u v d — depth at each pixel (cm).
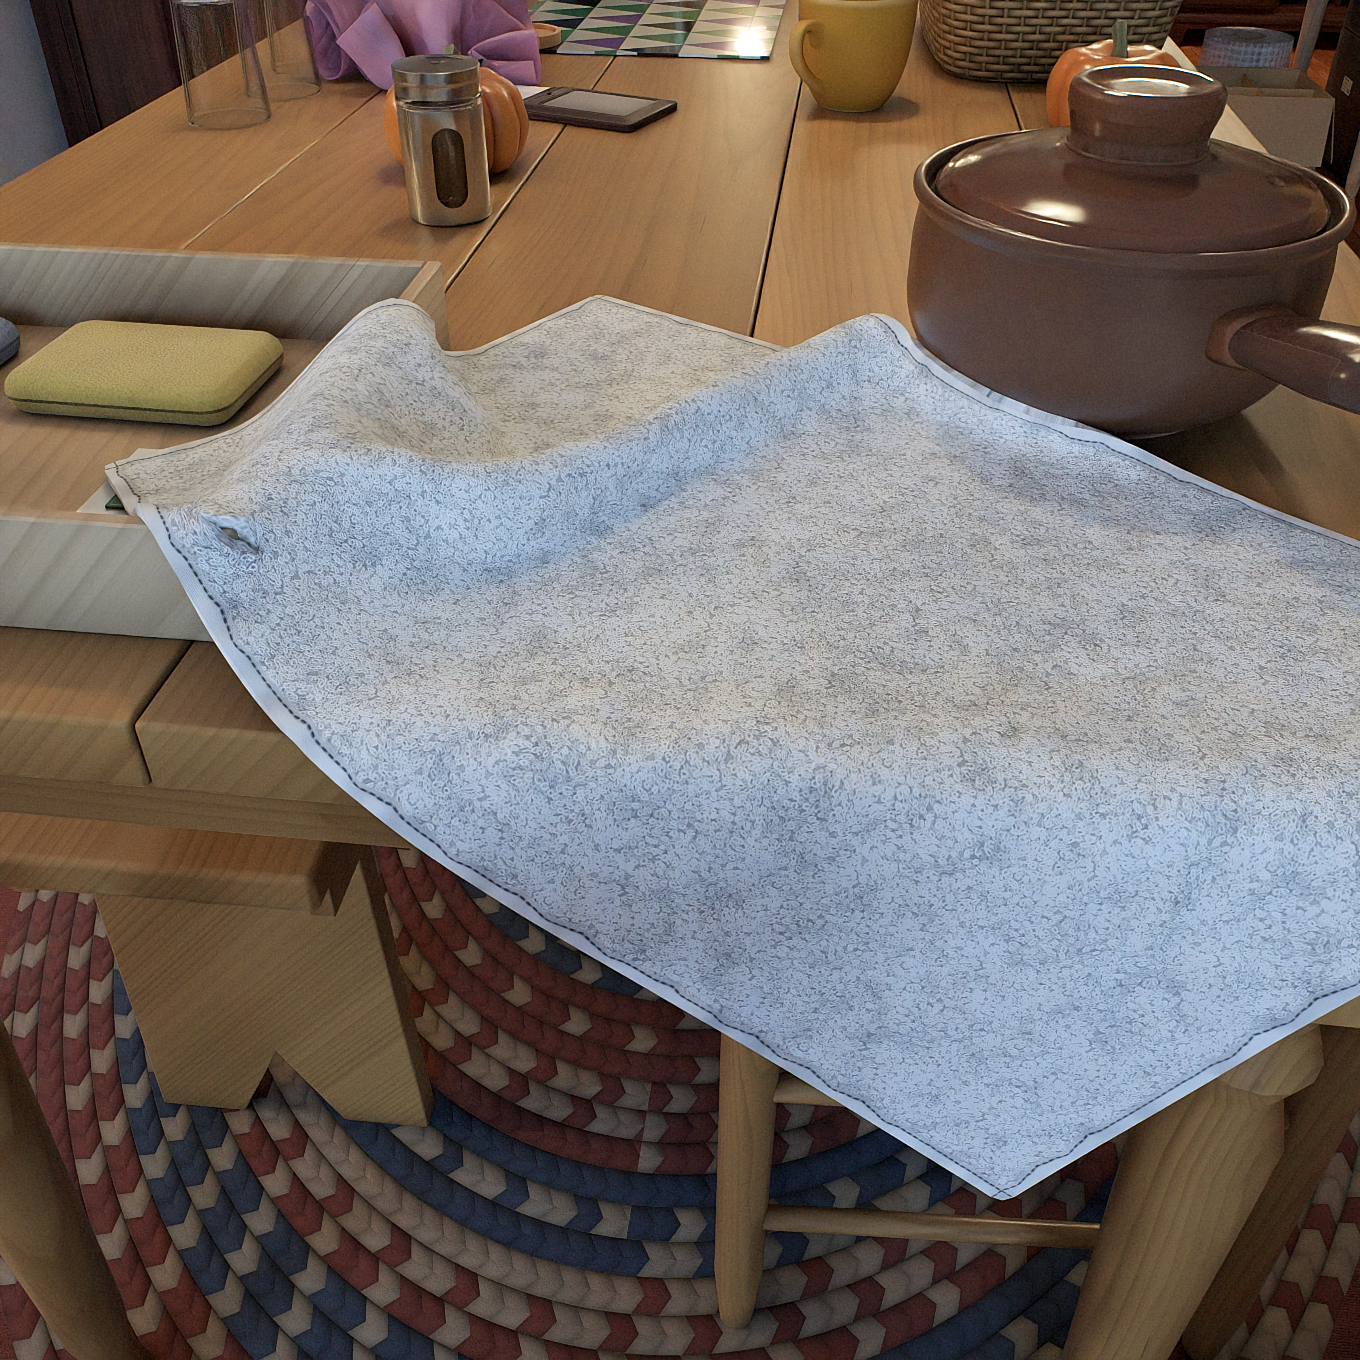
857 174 87.3
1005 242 50.1
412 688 41.0
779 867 39.3
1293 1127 79.7
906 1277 102.3
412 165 76.8
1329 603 45.3
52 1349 97.7
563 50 116.2
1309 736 39.2
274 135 94.9
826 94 99.2
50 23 276.0
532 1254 103.7
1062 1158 45.3
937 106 101.8
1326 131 301.8
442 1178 109.0
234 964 101.9
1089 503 50.8
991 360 53.2
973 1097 44.2
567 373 60.6
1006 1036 42.3
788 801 38.3
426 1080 111.8
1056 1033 41.9
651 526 49.3
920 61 114.3
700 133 95.4
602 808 39.0
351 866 89.6
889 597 45.4
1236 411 54.0
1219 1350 95.8
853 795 38.1
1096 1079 42.9
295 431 45.4
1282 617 44.5
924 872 38.9
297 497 42.6
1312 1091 77.4
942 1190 108.2
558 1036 120.6
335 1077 109.7
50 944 129.4
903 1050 43.2
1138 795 37.4
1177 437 56.4
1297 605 45.2
